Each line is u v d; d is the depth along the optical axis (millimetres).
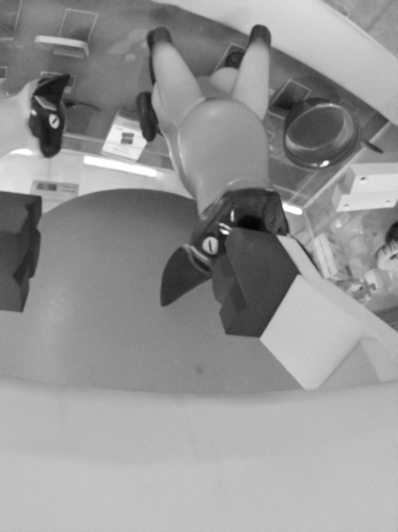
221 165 88
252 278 60
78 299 123
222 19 123
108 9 404
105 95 573
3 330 118
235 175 85
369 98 166
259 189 74
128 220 160
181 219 173
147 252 145
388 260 297
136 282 132
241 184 76
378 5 714
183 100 105
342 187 226
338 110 164
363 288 378
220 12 119
